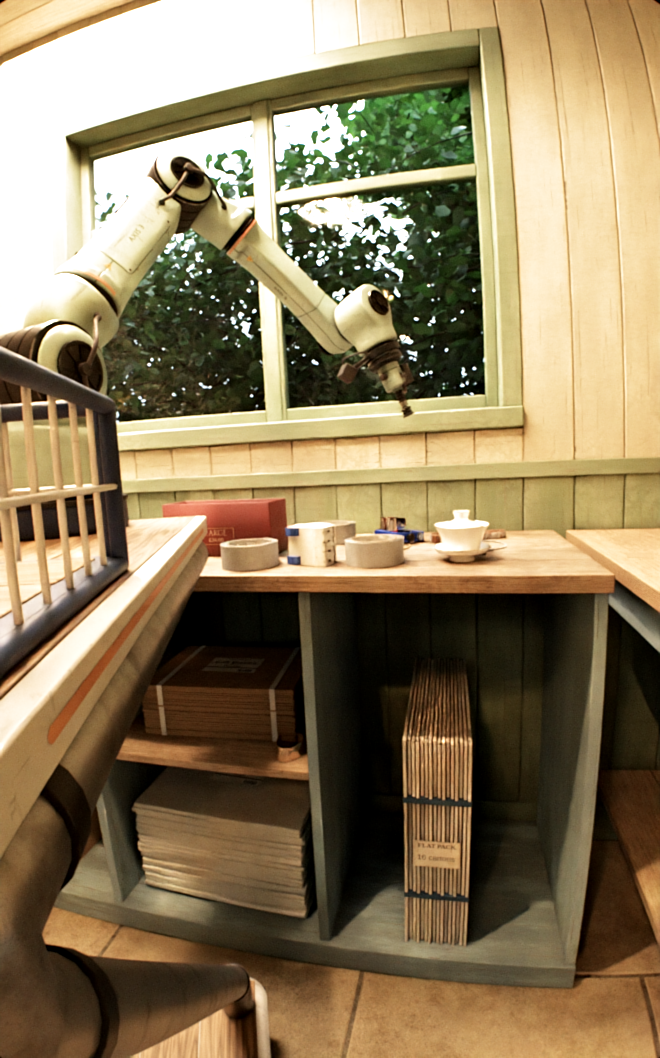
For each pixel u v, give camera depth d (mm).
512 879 1169
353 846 1304
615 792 1185
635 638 1265
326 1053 835
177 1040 740
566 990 918
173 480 1474
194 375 2613
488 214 1277
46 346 558
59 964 158
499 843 1297
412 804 979
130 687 272
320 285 2534
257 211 1402
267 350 1445
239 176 2359
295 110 1361
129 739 1144
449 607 1358
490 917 1065
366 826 1403
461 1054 812
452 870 981
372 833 1373
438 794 965
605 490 1237
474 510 1313
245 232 851
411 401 1384
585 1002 882
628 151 1116
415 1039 853
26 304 1514
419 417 1292
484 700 1370
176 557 458
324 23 1219
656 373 1175
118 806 1159
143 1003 216
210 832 1123
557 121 1141
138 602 303
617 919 1075
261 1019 786
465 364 2075
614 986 905
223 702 1124
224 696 1121
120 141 1460
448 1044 836
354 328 922
